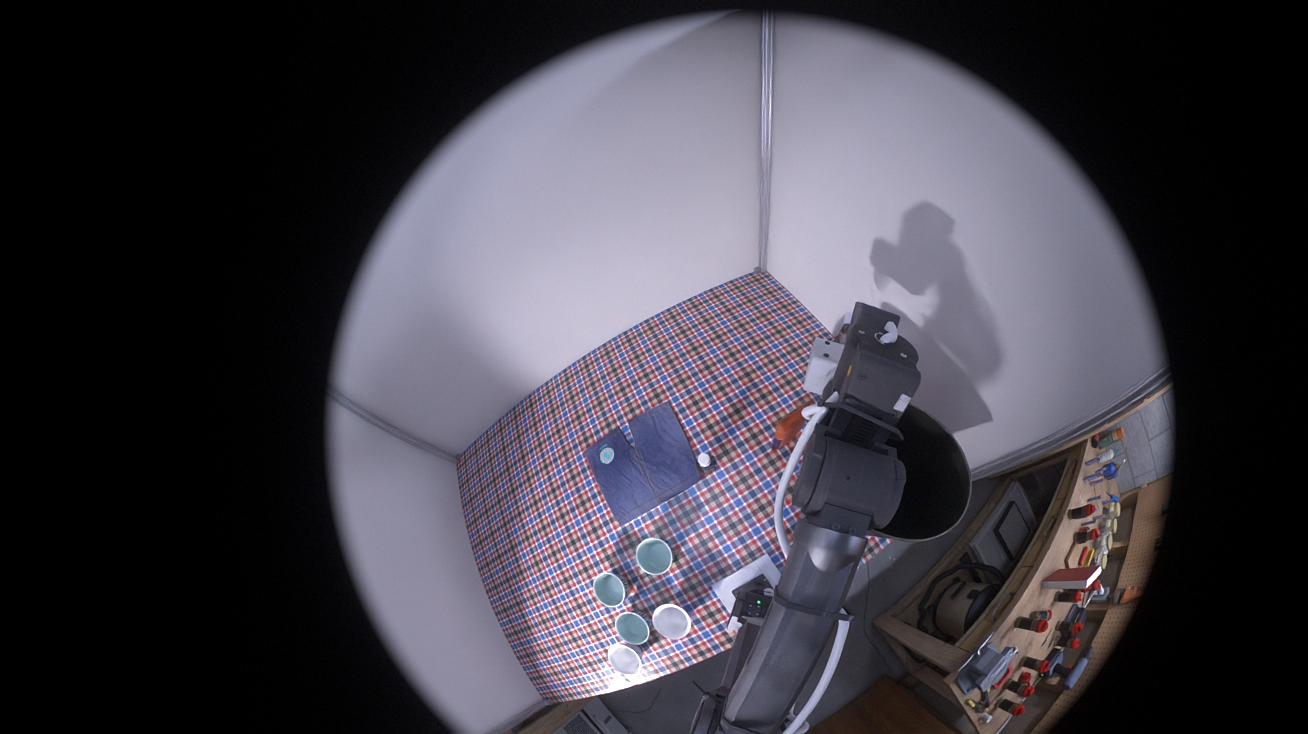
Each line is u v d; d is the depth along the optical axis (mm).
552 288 533
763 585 550
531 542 592
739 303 842
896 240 411
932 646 742
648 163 397
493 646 404
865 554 593
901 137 232
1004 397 377
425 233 174
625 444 685
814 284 726
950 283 368
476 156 139
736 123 380
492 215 277
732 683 255
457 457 652
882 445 213
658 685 1143
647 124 304
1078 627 322
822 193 472
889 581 1359
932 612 1184
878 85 162
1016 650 444
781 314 825
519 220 333
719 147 432
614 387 745
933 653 699
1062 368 237
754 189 592
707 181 512
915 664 1071
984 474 479
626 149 339
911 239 380
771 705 148
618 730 889
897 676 1125
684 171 459
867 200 396
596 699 999
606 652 502
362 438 220
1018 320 282
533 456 676
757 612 418
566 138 241
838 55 136
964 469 366
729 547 606
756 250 813
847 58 134
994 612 605
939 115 146
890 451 210
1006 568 1171
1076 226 101
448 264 274
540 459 673
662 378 751
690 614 550
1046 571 544
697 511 634
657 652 512
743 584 569
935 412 578
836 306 703
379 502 244
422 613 236
